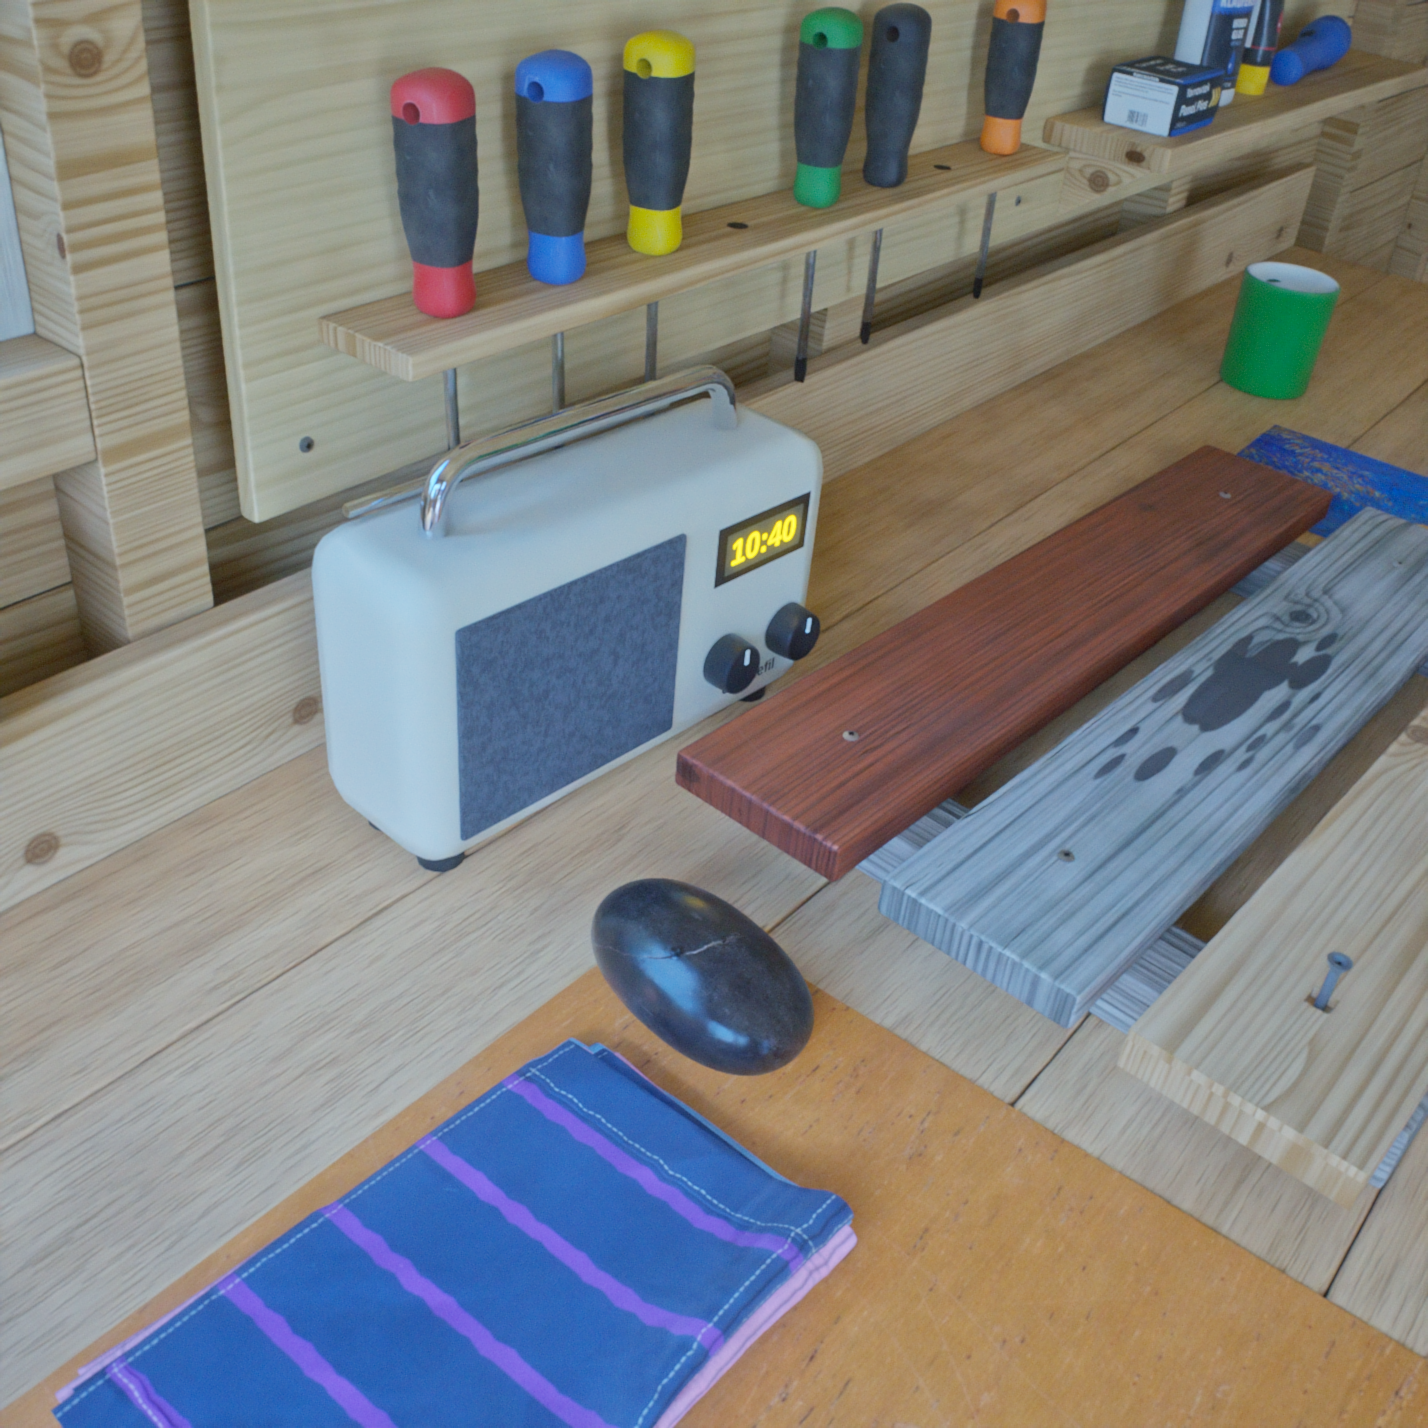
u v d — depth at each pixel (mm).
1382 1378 492
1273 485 965
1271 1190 556
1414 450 1173
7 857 610
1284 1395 484
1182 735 713
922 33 811
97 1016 579
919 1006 622
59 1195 510
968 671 745
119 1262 491
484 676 601
